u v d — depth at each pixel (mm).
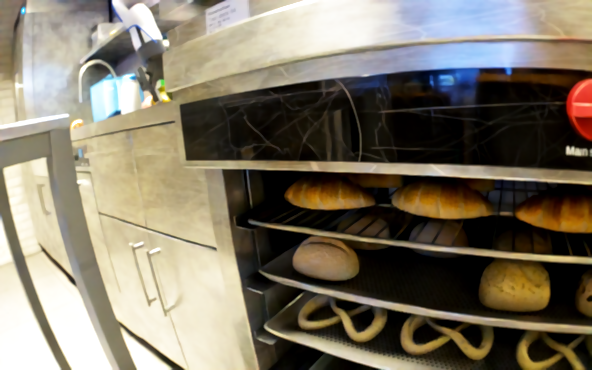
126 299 1038
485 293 360
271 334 534
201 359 817
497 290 344
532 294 319
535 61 193
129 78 812
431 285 442
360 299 419
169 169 668
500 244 454
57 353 626
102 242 1038
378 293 443
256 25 311
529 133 206
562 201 289
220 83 372
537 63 193
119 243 935
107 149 840
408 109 258
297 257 516
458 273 460
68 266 1548
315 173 505
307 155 323
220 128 383
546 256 264
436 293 419
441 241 506
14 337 1114
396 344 466
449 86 234
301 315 546
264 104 338
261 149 354
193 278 715
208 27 364
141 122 691
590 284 286
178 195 669
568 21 160
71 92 1873
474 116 229
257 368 539
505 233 462
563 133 190
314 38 280
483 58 216
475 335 445
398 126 266
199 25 372
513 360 368
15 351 1014
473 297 392
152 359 1122
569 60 176
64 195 346
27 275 585
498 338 423
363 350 465
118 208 875
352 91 282
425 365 408
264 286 503
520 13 180
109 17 2057
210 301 700
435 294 418
